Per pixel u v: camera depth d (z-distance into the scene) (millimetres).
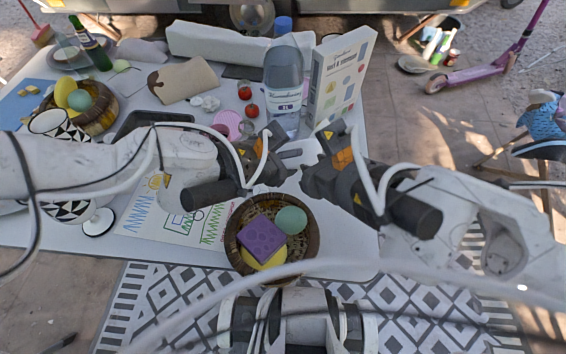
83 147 296
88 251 595
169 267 1235
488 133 1613
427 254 258
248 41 859
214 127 689
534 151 1086
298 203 549
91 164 292
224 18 1981
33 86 895
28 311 1157
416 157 1534
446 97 1793
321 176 405
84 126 732
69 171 279
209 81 866
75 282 1217
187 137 365
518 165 1480
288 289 616
